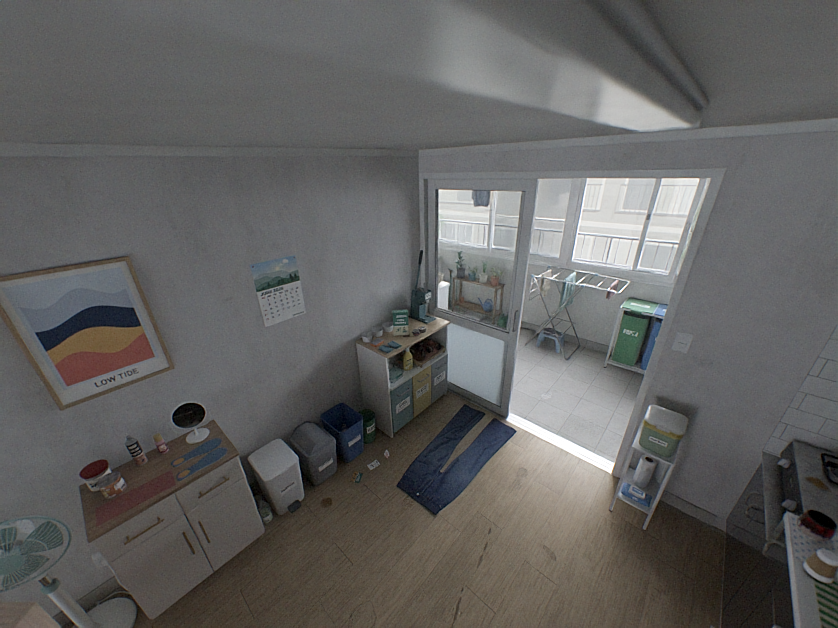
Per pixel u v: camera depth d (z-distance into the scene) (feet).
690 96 2.078
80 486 5.295
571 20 0.710
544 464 8.439
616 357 12.003
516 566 6.323
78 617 5.175
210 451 5.880
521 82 1.009
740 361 5.710
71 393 4.946
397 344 8.606
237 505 6.140
